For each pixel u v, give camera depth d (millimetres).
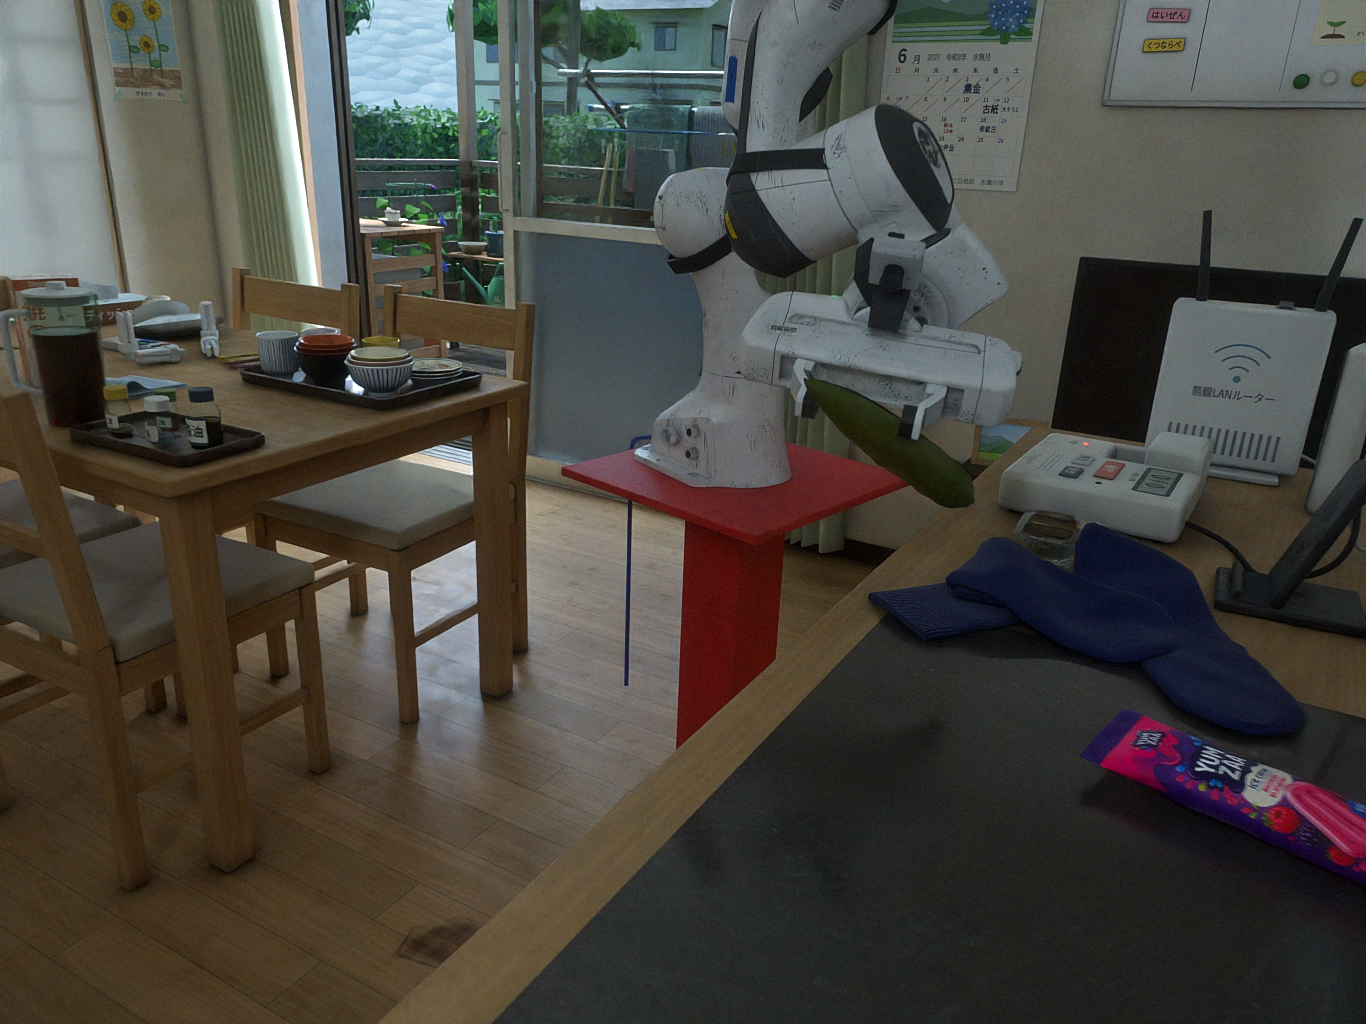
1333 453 1067
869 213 835
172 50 4139
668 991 453
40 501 1526
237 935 1715
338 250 4299
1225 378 1193
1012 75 2723
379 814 2023
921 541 980
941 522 1032
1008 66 2721
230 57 3929
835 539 3297
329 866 1878
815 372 765
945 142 2852
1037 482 1037
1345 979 478
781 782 603
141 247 4190
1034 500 1043
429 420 1996
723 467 1332
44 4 3741
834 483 1371
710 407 1332
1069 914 509
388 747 2240
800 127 1202
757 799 586
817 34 925
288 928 1733
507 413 2494
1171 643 757
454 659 2620
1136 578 844
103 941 1695
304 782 2112
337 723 2322
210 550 1673
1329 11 2361
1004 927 499
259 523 2369
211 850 1852
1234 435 1206
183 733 2264
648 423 3669
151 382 2070
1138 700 710
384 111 9427
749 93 925
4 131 3710
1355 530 888
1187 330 1197
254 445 1703
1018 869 539
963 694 708
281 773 2139
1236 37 2459
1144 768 596
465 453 4269
